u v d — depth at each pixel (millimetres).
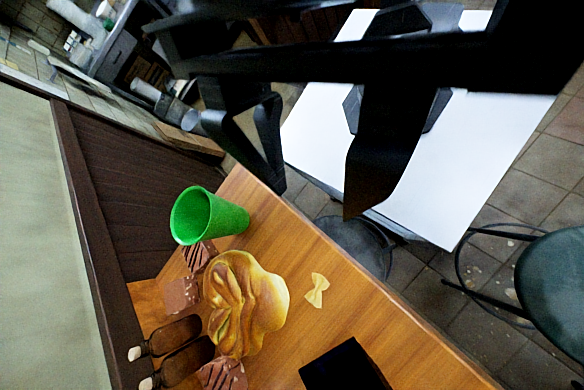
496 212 882
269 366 277
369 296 243
